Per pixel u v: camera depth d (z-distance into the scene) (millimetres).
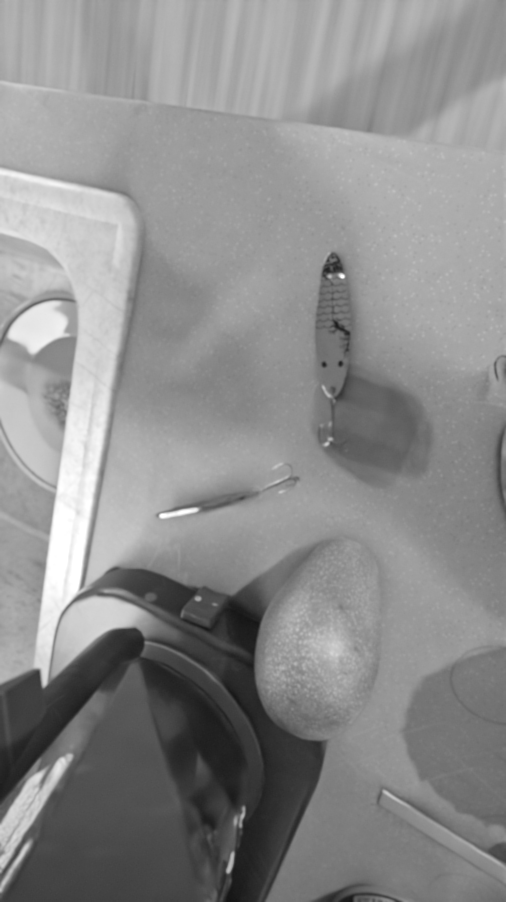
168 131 230
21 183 265
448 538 222
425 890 271
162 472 277
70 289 503
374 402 221
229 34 263
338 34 243
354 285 213
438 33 227
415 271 203
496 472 208
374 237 206
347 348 216
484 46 222
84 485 297
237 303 236
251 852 260
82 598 268
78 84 304
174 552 286
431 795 256
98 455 287
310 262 218
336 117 252
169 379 261
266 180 218
